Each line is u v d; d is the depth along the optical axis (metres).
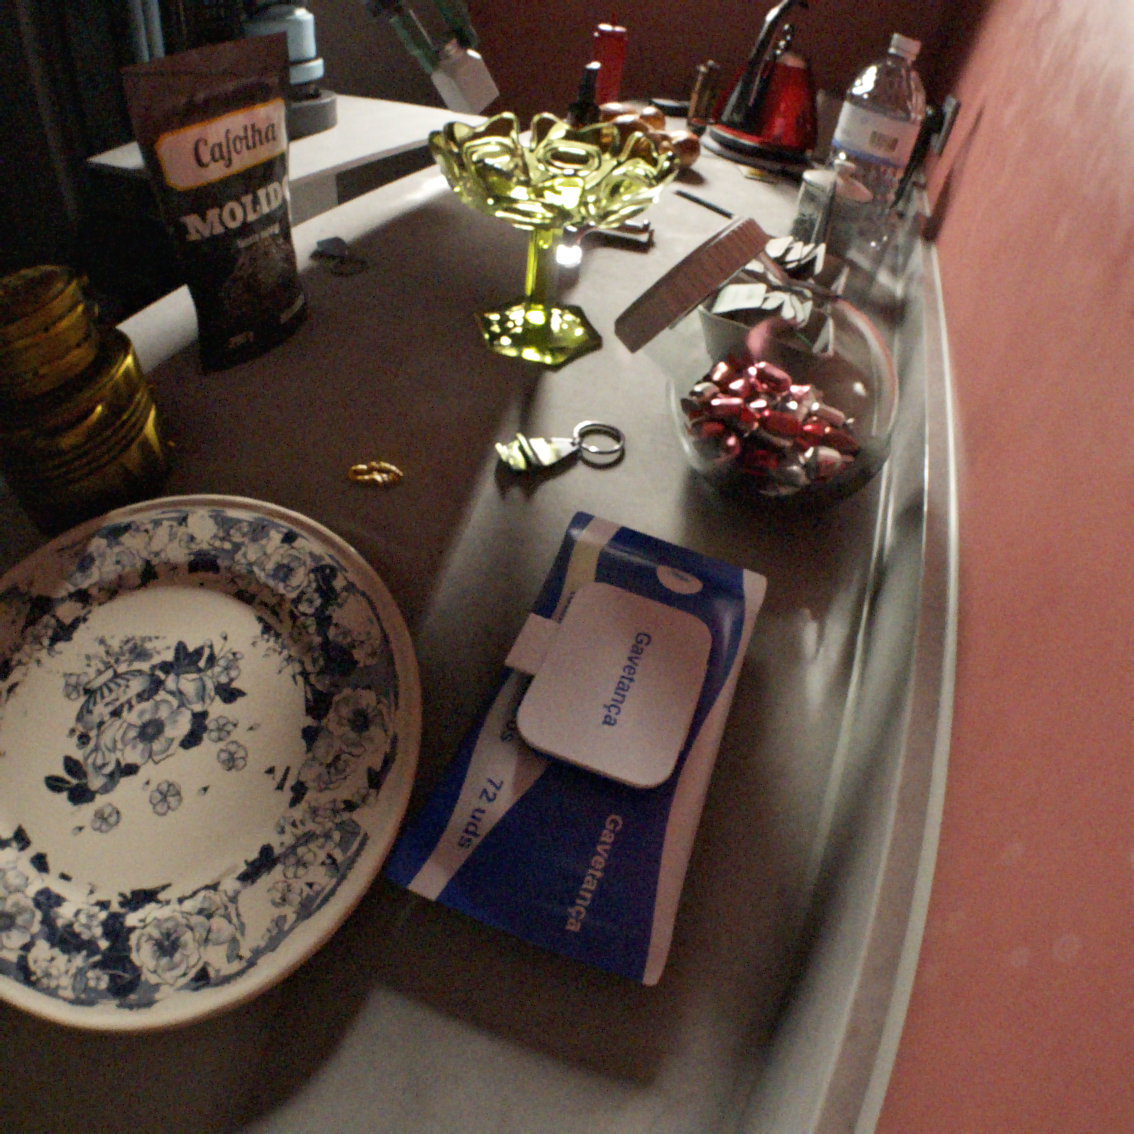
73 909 0.173
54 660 0.238
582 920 0.201
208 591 0.277
